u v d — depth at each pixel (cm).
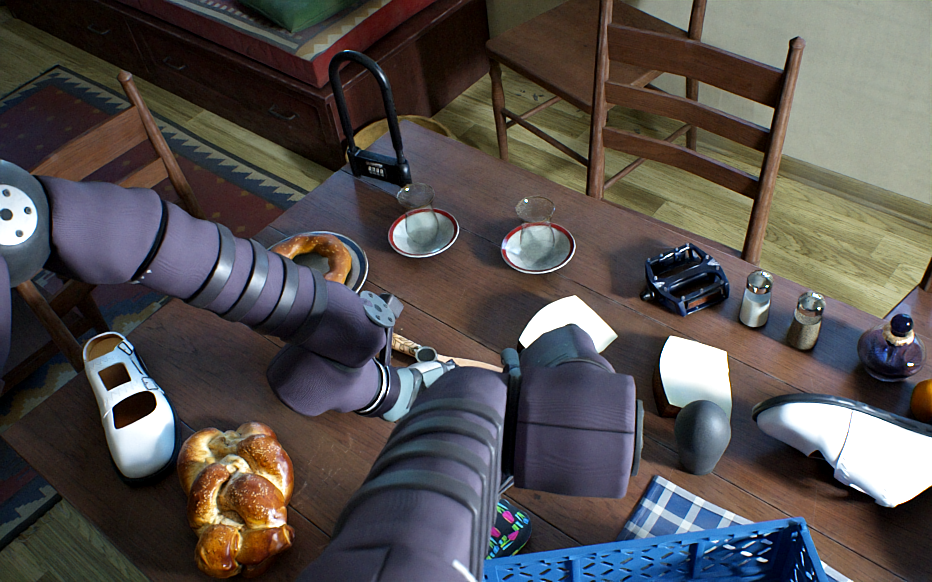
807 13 218.5
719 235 239.3
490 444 43.6
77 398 127.8
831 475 105.7
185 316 136.4
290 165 282.5
